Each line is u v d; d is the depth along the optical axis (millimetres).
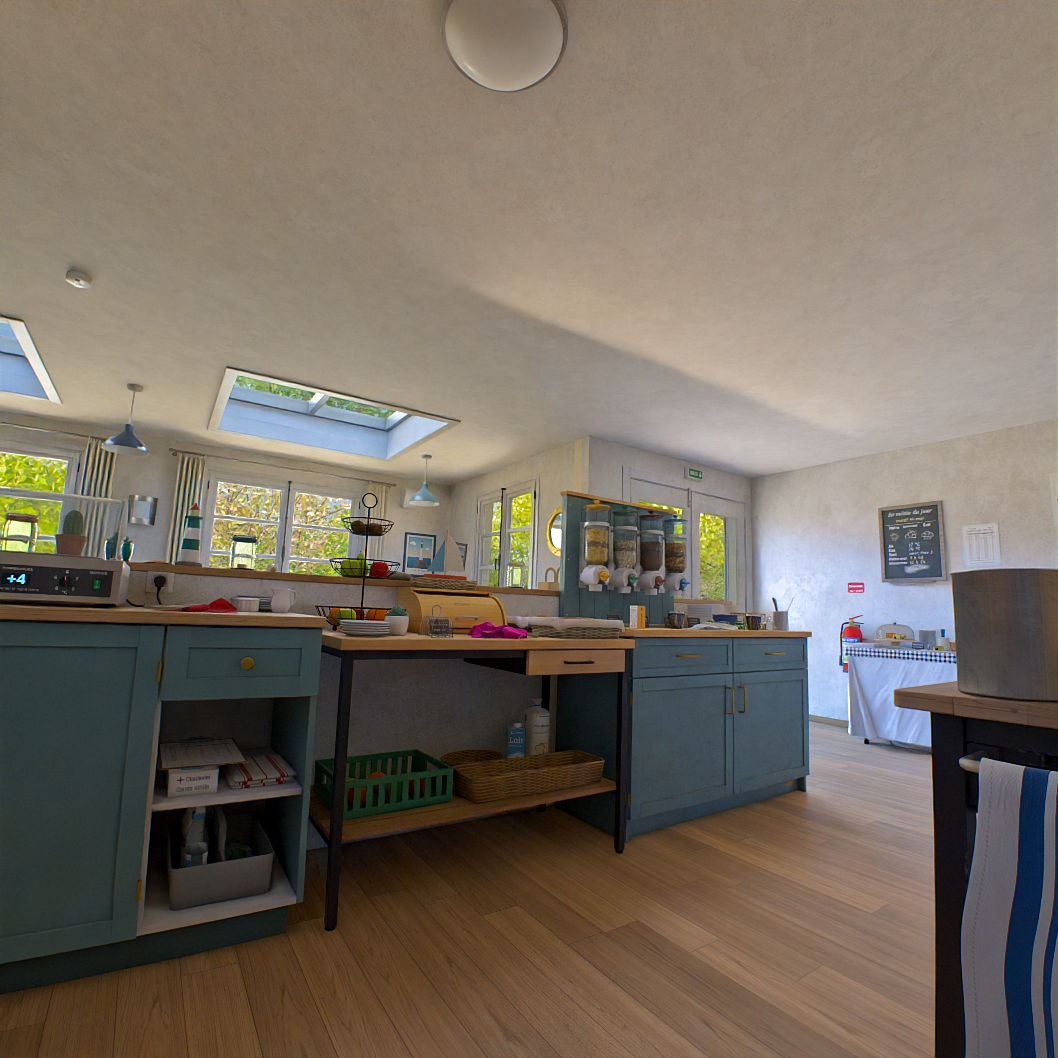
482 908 1729
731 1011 1283
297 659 1577
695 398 3884
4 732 1208
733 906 1782
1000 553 4099
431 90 1606
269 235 2290
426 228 2227
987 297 2492
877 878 1987
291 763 1714
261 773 1606
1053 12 1265
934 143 1689
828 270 2378
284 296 2760
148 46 1468
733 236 2197
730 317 2807
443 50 1481
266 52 1491
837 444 4744
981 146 1683
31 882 1204
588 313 2832
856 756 3845
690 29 1395
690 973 1429
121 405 4414
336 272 2547
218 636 1466
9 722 1215
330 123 1730
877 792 3025
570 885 1902
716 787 2588
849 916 1721
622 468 4966
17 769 1214
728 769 2646
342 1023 1202
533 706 2511
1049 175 1769
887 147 1721
